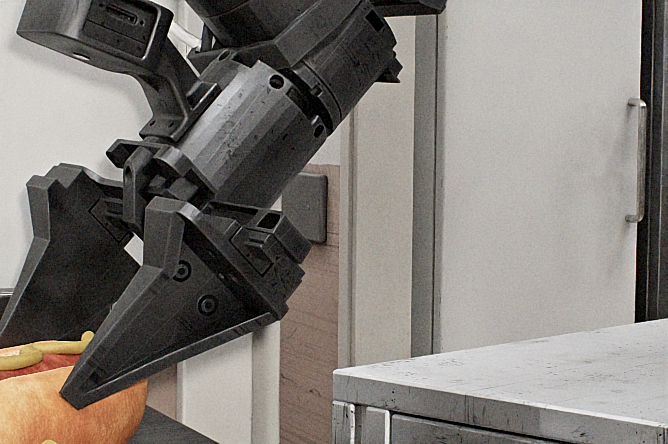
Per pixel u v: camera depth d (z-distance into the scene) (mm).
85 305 713
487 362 920
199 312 644
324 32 679
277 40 671
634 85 3803
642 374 885
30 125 861
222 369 901
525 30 3676
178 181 672
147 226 628
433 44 3643
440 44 3615
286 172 685
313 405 3563
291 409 3670
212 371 899
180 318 641
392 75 721
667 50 3834
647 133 3895
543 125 3712
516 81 3676
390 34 703
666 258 3872
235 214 649
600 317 3808
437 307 3650
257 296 630
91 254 716
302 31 675
